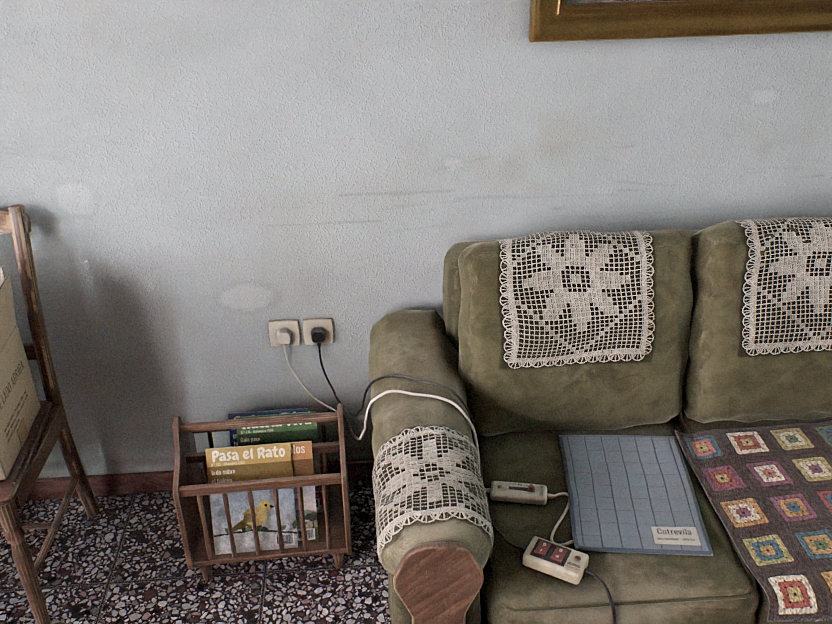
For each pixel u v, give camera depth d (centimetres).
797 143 221.7
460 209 223.8
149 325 234.2
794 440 209.4
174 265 225.9
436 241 227.9
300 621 220.7
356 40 200.8
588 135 216.4
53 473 256.5
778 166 224.4
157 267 225.8
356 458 262.2
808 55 210.5
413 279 233.0
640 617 171.0
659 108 214.3
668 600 171.4
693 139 219.0
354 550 240.8
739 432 212.0
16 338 207.1
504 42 203.5
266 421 221.0
